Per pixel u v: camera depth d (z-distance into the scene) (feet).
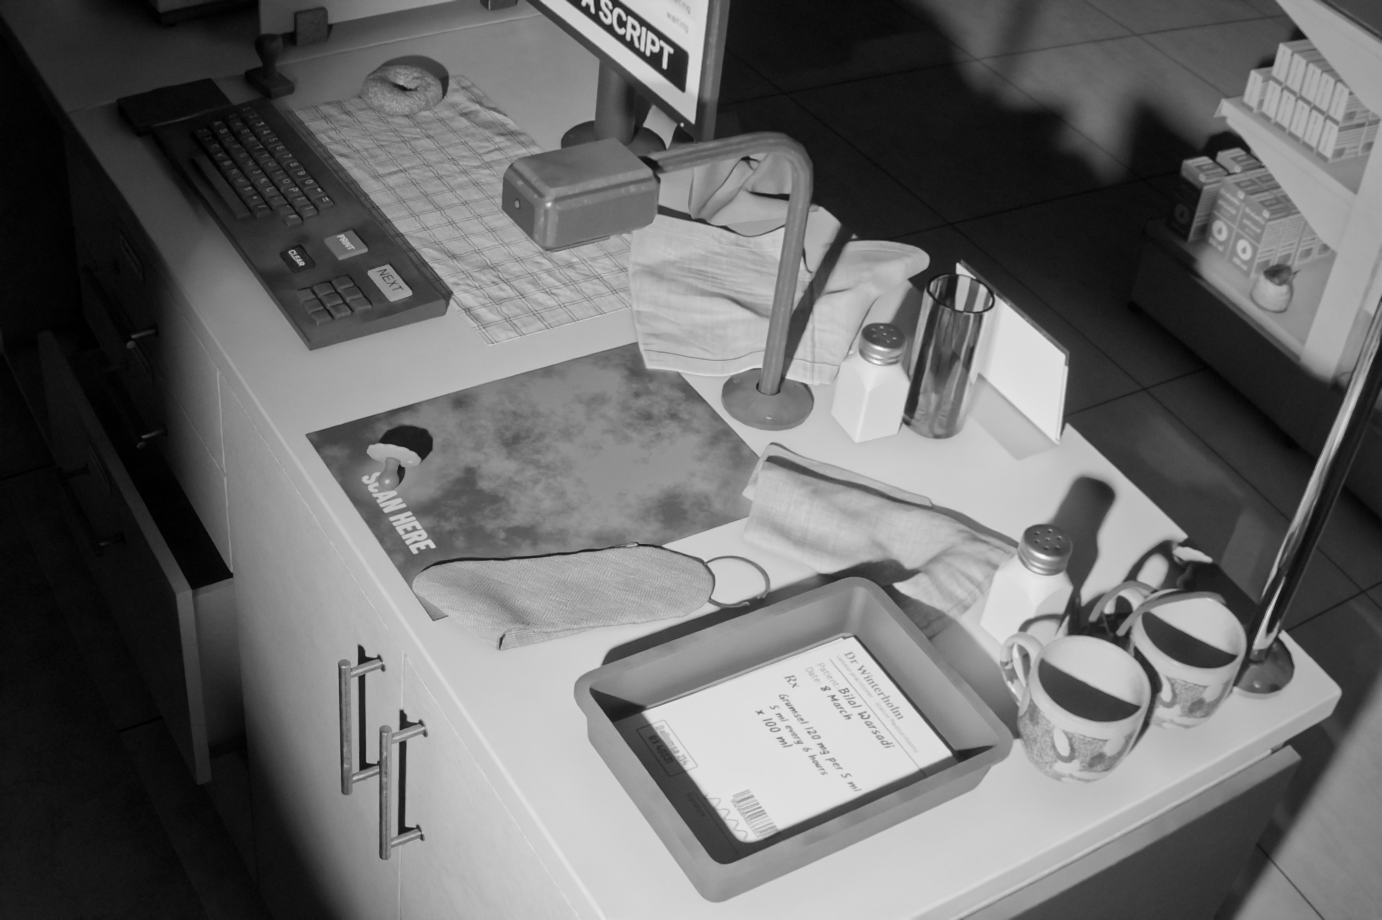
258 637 5.680
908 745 3.979
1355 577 8.938
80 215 6.339
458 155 5.894
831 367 5.027
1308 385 9.458
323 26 6.465
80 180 6.176
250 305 5.228
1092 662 3.933
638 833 3.823
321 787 5.513
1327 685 4.171
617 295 5.301
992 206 11.583
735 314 5.196
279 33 6.430
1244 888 7.393
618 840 3.808
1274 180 9.934
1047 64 13.327
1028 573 4.097
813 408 4.929
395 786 4.764
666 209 5.682
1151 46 13.785
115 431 7.121
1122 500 4.680
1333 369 9.231
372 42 6.527
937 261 11.027
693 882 3.712
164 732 7.997
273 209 5.530
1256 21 14.464
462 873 4.451
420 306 5.131
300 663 5.292
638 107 6.195
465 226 5.563
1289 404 9.652
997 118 12.553
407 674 4.377
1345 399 3.618
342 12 6.490
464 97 6.202
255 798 6.473
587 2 5.305
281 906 6.647
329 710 5.150
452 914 4.638
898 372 4.695
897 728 4.017
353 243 5.350
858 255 5.405
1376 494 9.192
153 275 5.569
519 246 5.485
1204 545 9.092
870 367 4.683
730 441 4.799
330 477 4.661
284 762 5.871
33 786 7.743
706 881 3.643
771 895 3.703
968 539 4.435
